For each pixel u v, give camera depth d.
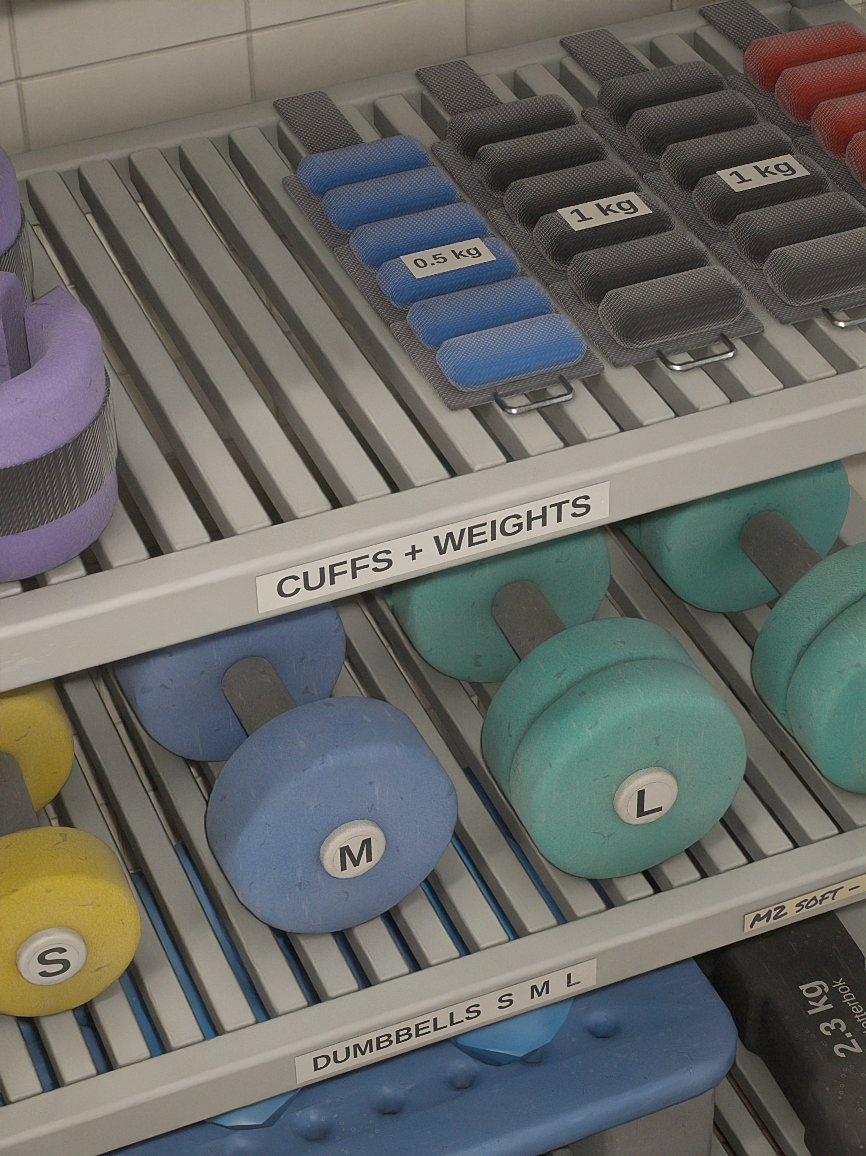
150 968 1.615
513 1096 1.810
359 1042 1.582
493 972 1.605
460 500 1.367
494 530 1.379
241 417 1.430
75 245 1.573
